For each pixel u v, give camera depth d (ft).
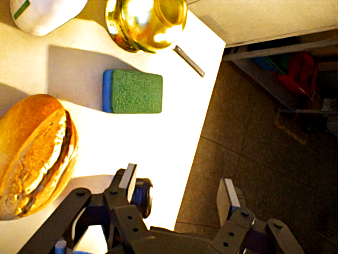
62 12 0.829
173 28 1.206
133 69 1.432
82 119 1.264
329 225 12.215
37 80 1.126
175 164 1.676
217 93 6.460
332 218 12.424
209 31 1.806
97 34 1.287
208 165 6.405
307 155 10.145
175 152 1.670
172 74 1.614
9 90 1.061
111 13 1.304
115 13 1.298
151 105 1.395
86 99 1.271
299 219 10.021
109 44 1.331
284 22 4.363
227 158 6.880
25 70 1.094
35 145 0.900
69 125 1.040
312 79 7.397
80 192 0.501
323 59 7.776
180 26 1.239
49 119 0.961
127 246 0.389
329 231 12.263
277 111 8.275
